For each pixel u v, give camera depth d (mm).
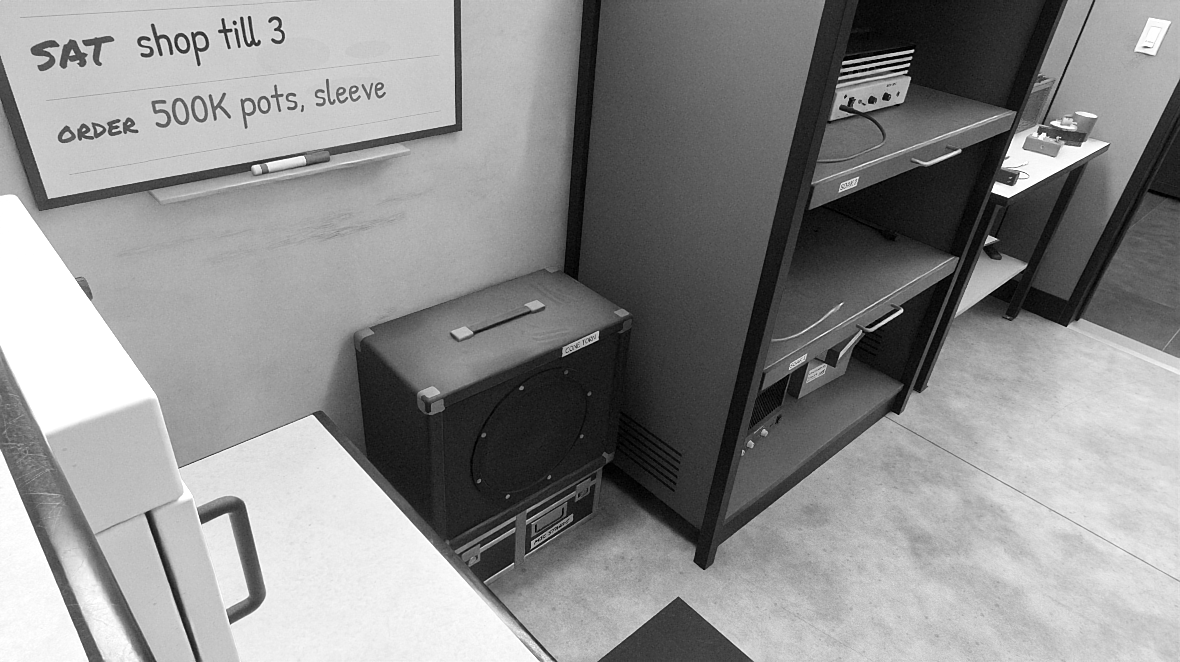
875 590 1969
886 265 2178
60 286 626
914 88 2148
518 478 1759
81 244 1195
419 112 1489
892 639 1847
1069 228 3113
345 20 1306
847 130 1750
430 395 1443
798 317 1887
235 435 1554
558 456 1829
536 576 1919
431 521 1612
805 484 2285
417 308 1736
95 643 303
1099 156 2954
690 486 1930
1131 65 2787
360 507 1037
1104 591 2028
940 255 2265
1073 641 1885
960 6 2067
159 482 554
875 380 2560
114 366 543
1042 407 2723
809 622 1869
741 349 1648
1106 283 3625
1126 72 2805
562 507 1960
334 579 935
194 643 670
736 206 1531
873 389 2514
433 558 974
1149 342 3177
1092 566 2100
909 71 2223
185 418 1459
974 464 2427
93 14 1060
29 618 309
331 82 1339
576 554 1989
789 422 2330
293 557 958
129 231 1235
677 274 1716
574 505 2004
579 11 1667
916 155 1692
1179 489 2405
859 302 1978
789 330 1831
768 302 1531
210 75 1199
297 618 886
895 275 2128
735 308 1622
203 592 632
